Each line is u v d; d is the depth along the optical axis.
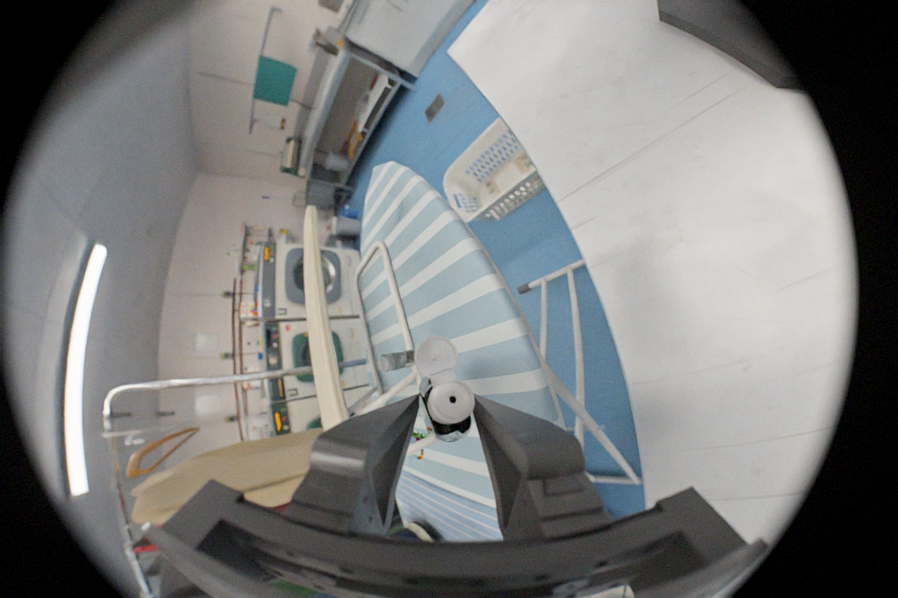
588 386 0.816
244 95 1.765
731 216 0.057
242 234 2.360
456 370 0.244
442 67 1.543
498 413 0.088
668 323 0.082
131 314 1.142
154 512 0.179
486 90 0.168
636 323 0.095
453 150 1.471
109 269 0.868
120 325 0.990
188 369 1.714
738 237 0.055
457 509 0.229
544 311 0.818
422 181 0.304
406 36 1.408
